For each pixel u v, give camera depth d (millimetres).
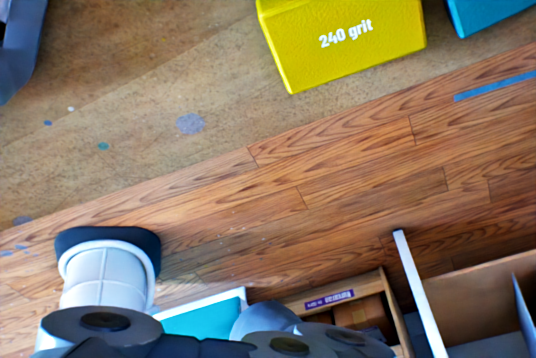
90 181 467
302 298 2201
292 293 2225
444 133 1667
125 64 389
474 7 358
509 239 2102
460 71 1506
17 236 1799
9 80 370
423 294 1785
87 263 1765
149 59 388
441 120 1628
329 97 429
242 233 1913
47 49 376
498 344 2241
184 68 396
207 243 1933
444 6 383
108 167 458
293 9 344
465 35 372
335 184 1781
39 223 1766
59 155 443
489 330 2137
